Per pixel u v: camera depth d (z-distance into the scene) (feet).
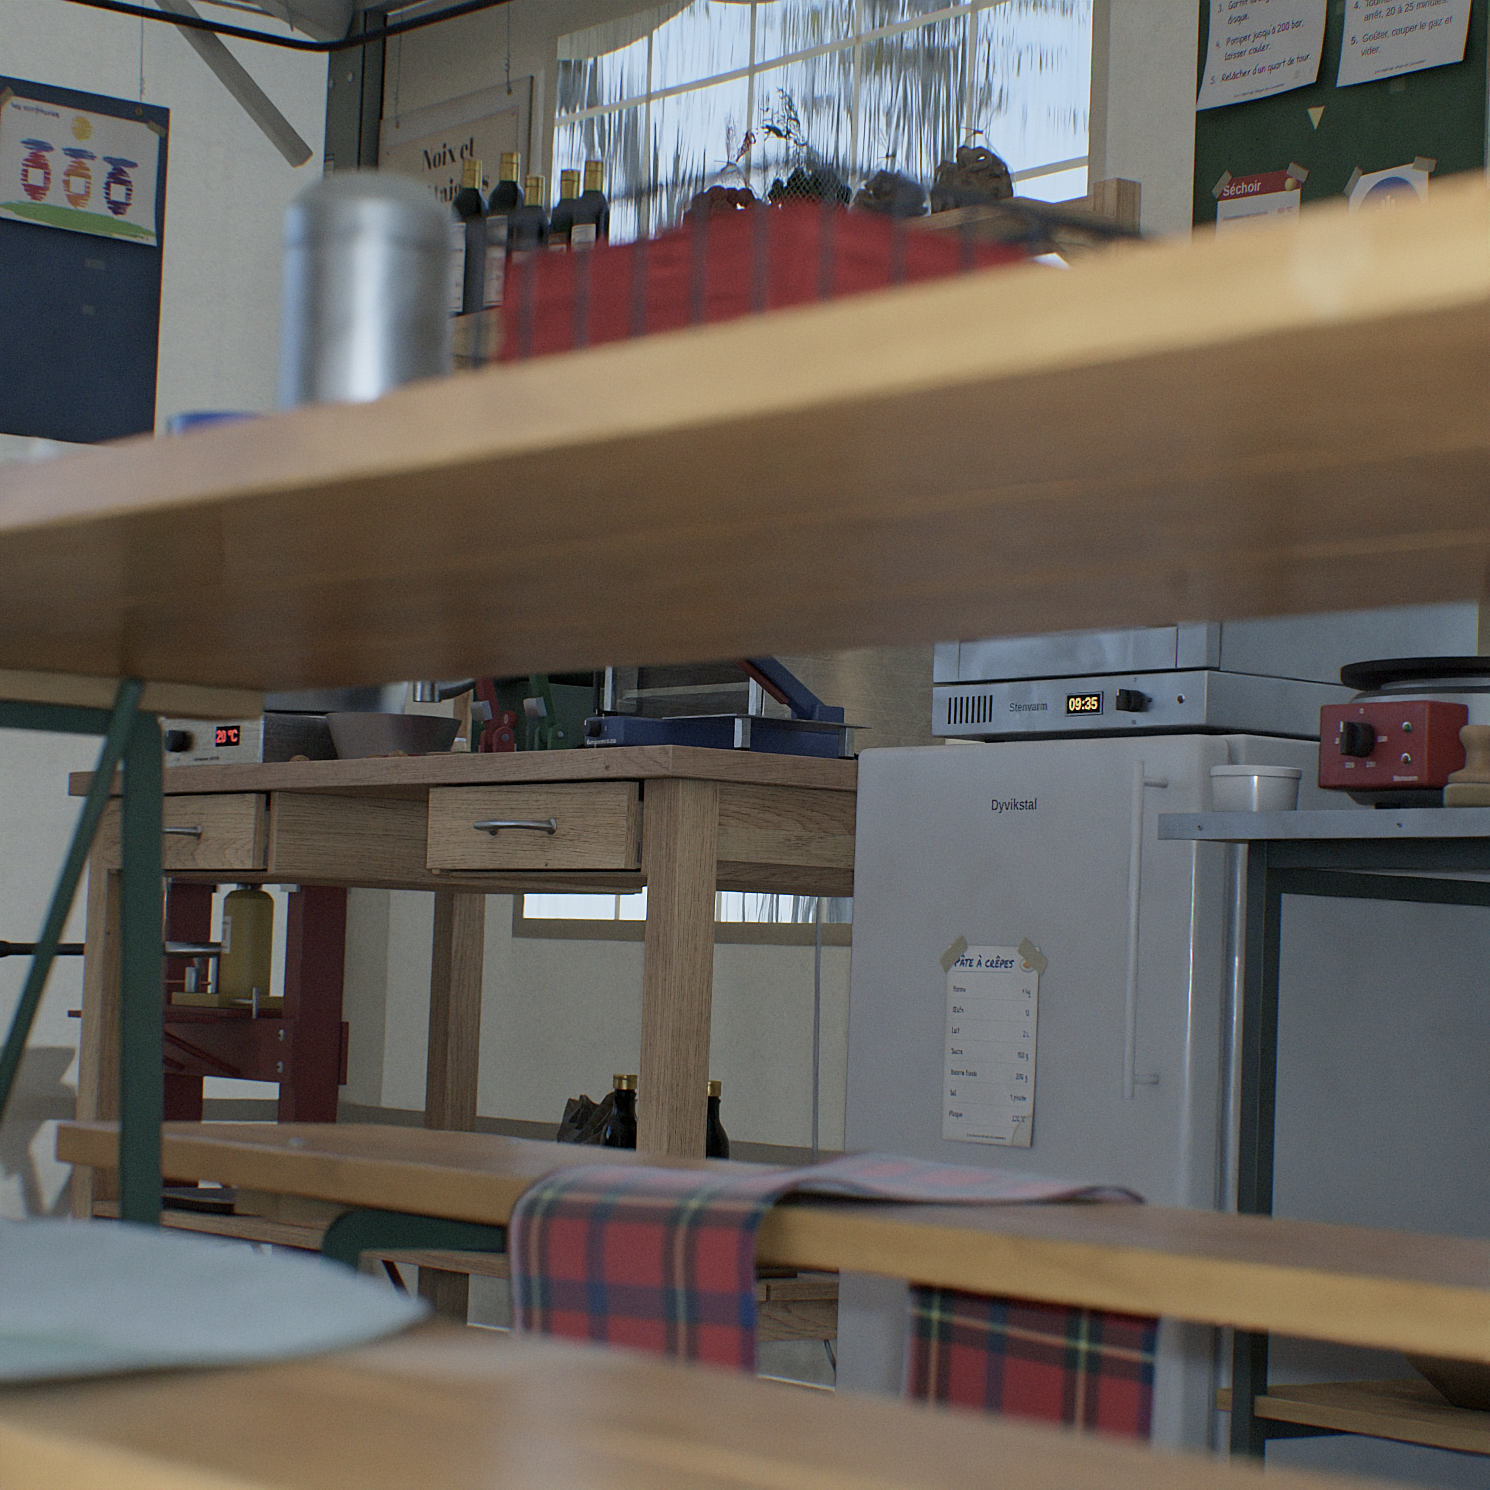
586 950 19.282
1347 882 12.068
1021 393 3.317
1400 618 13.238
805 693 15.368
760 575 4.893
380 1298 3.761
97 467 4.527
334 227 4.643
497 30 20.547
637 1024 18.876
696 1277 6.018
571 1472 2.704
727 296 3.983
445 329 4.709
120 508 4.474
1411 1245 5.623
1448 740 11.490
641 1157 7.415
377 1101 20.744
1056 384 3.260
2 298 20.303
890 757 13.528
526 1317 6.368
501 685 17.783
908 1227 5.706
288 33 21.512
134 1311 3.626
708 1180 6.148
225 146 21.272
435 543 4.669
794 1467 2.780
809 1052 17.732
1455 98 14.768
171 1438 2.807
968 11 17.334
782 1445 2.908
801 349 3.424
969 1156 13.029
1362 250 2.868
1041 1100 12.751
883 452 3.718
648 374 3.615
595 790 14.614
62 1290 3.824
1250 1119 11.804
